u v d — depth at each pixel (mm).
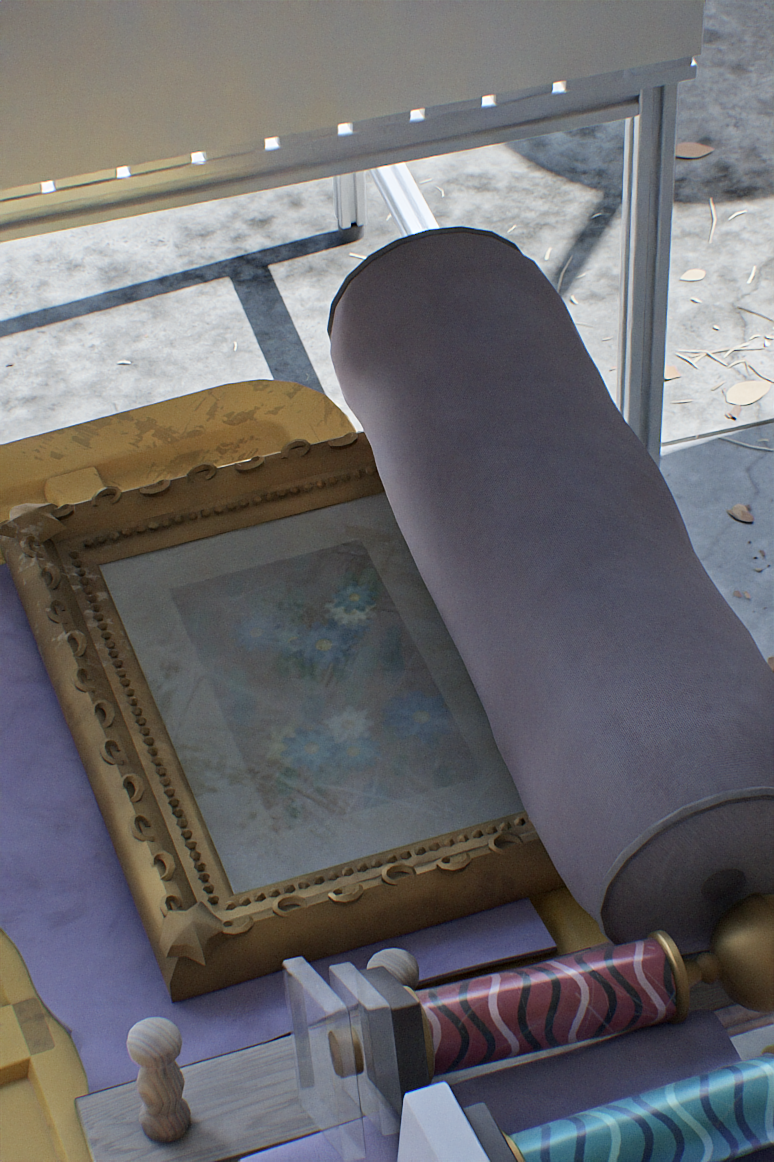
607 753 1438
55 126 1911
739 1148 1326
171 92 1920
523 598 1526
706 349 3066
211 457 1865
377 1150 1368
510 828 1574
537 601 1519
